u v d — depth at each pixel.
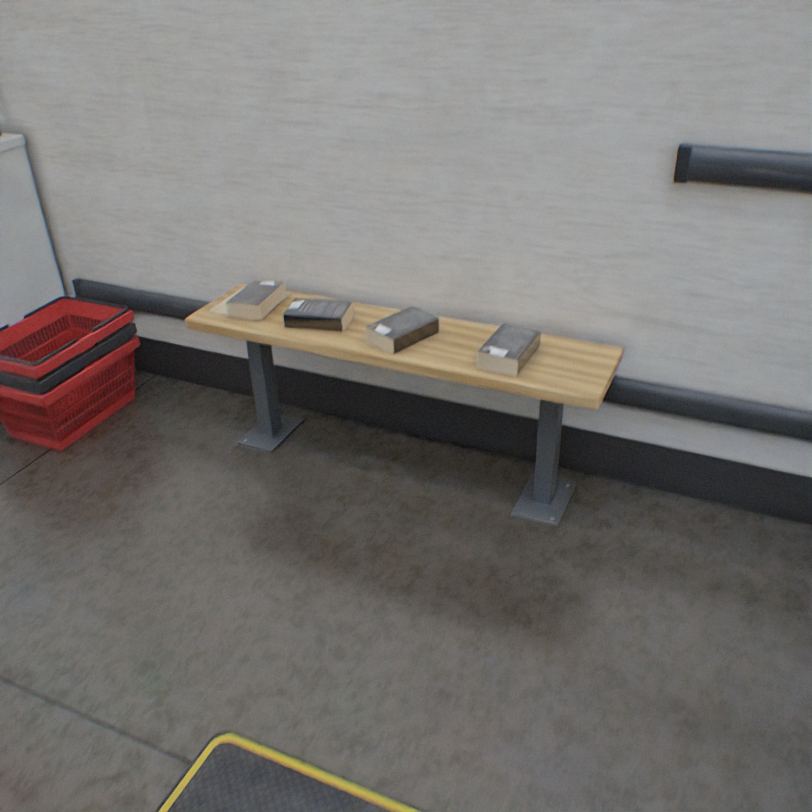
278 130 2.263
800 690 1.719
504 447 2.471
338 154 2.221
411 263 2.293
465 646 1.849
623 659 1.803
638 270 2.024
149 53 2.318
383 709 1.711
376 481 2.389
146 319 2.866
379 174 2.198
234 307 2.310
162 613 1.966
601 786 1.547
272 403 2.554
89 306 2.750
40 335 2.718
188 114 2.364
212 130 2.356
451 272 2.252
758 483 2.170
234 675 1.800
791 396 2.017
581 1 1.781
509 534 2.171
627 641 1.847
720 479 2.212
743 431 2.117
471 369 2.034
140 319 2.879
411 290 2.337
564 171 1.981
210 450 2.554
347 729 1.672
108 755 1.638
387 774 1.583
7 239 2.685
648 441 2.252
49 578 2.083
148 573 2.087
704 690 1.726
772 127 1.744
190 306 2.707
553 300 2.163
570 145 1.944
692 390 2.116
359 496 2.331
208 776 1.579
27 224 2.745
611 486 2.334
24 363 2.373
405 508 2.278
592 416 2.288
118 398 2.837
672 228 1.939
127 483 2.420
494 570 2.056
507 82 1.934
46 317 2.727
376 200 2.241
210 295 2.679
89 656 1.859
